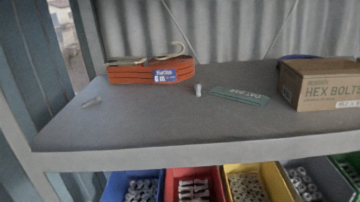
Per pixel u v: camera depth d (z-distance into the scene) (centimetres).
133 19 65.8
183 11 65.6
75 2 57.8
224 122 34.5
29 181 48.7
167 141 31.1
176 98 44.2
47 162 30.3
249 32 68.6
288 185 50.0
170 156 29.6
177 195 61.0
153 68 48.9
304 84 32.9
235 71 56.6
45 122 53.1
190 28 67.3
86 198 70.4
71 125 37.5
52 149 31.2
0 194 37.5
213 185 63.2
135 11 65.2
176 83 52.1
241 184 59.5
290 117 34.1
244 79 50.8
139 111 40.3
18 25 44.1
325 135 28.1
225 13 65.4
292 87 36.2
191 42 69.4
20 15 44.2
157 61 52.7
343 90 33.1
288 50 71.4
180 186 60.6
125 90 50.6
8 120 27.1
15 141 28.9
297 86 34.4
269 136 30.1
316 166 58.7
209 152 29.2
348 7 63.0
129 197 58.2
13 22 42.4
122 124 36.5
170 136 32.1
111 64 51.8
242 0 62.4
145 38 69.1
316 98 34.1
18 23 43.9
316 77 32.3
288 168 66.2
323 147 29.1
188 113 38.1
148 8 63.5
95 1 63.0
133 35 67.7
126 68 51.3
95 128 35.9
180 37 68.7
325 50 71.2
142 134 33.2
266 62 61.7
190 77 52.9
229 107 38.9
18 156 30.4
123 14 64.4
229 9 65.3
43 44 53.1
